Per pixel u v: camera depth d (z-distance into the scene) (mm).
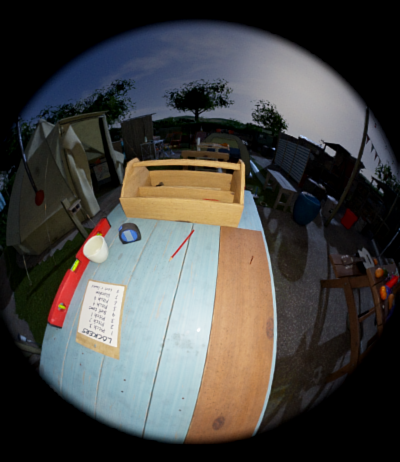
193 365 175
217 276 318
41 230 996
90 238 351
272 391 305
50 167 987
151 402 87
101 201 2025
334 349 347
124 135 3287
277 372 438
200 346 210
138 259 369
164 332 230
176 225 474
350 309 389
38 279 780
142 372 149
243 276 315
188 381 144
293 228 1584
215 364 165
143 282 317
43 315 507
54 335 129
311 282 982
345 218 1658
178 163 449
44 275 858
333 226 1677
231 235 417
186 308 276
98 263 344
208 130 7314
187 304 283
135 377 135
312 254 1244
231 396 100
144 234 440
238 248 380
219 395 106
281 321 770
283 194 2330
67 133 703
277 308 862
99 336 187
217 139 3693
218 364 165
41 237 1023
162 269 349
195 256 383
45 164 915
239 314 246
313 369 311
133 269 343
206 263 367
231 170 3039
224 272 325
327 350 388
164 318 255
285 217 1759
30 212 783
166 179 654
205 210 434
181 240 425
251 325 224
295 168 2823
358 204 1970
